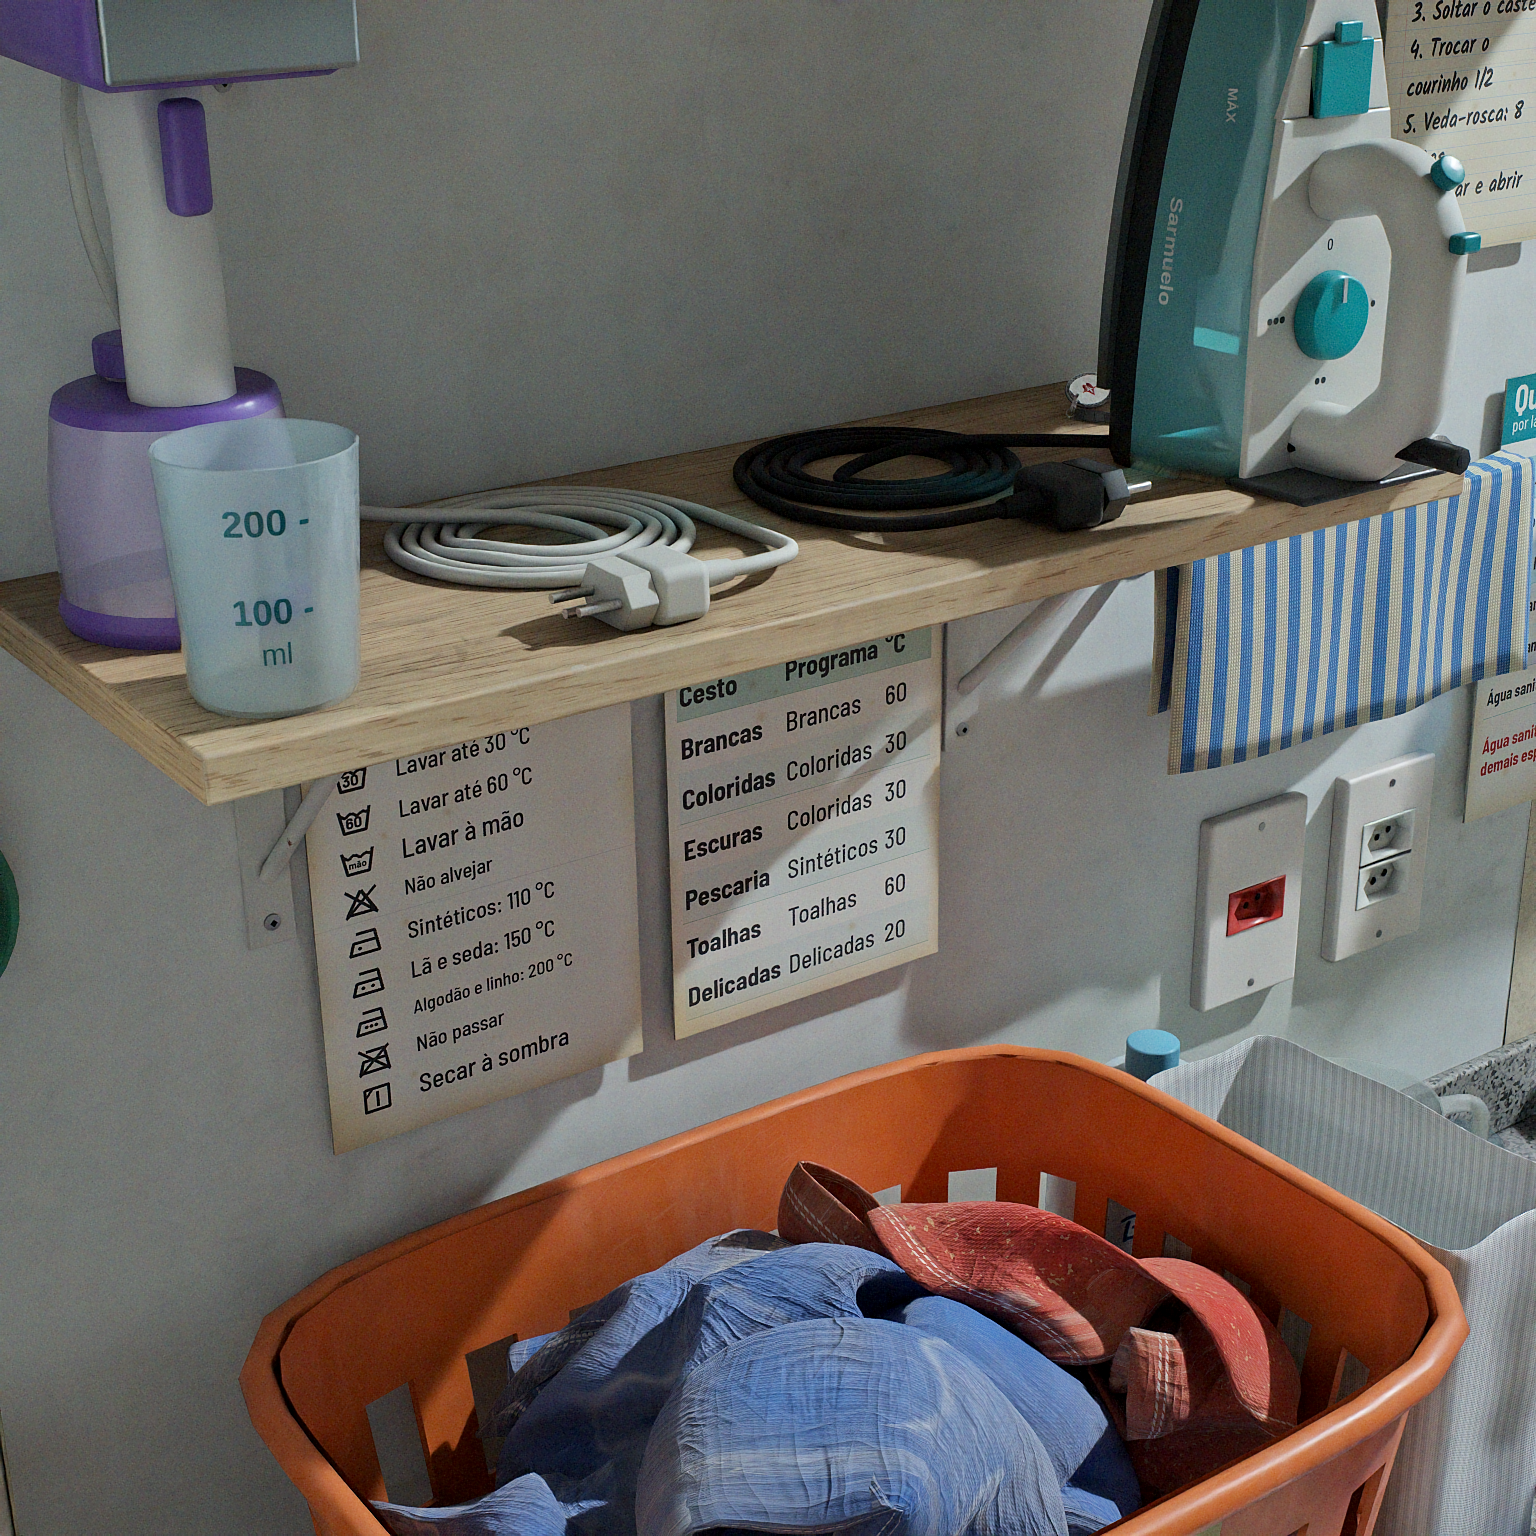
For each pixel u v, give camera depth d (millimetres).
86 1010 1031
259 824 1048
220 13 763
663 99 1058
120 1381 1097
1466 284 1397
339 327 1003
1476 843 1566
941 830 1288
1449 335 998
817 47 1095
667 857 1187
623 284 1074
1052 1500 1015
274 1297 1131
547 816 1130
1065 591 979
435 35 988
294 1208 1123
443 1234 1126
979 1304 1117
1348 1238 1130
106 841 1012
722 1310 1063
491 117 1014
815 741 1210
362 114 980
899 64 1124
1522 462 1390
